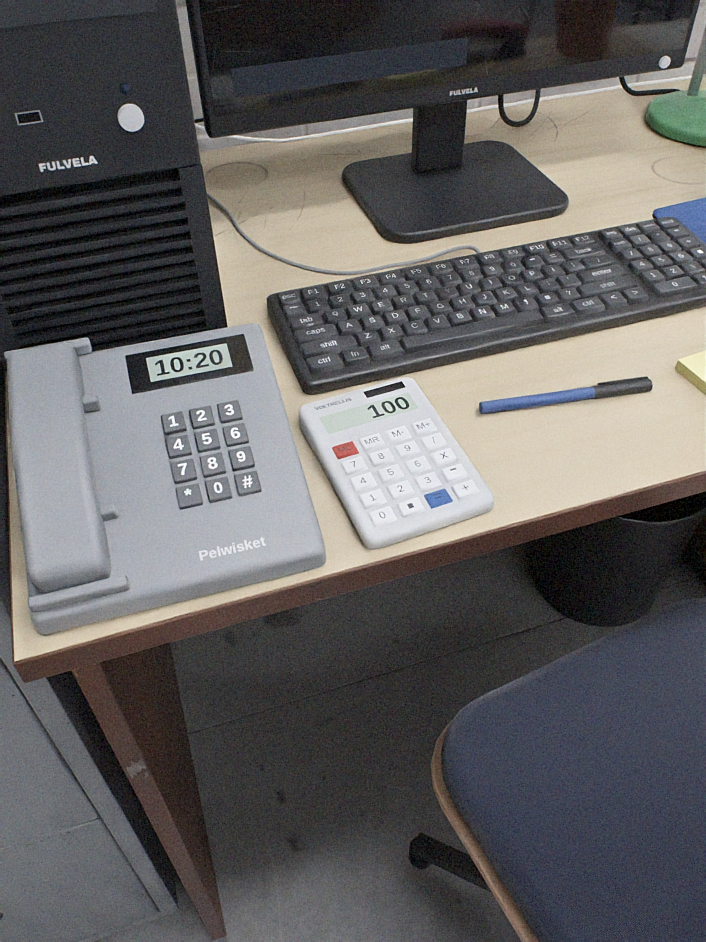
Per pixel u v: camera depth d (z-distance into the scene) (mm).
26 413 510
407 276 740
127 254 561
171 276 584
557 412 636
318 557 518
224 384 575
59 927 975
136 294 585
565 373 671
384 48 762
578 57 832
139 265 570
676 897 638
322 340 675
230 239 844
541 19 792
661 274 739
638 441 610
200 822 1070
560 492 574
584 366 677
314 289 725
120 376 573
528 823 681
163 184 536
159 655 1081
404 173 917
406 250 820
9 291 552
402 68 780
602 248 779
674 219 815
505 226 851
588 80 855
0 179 500
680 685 771
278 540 517
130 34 468
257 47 726
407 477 568
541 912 635
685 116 997
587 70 846
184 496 525
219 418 561
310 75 757
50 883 885
